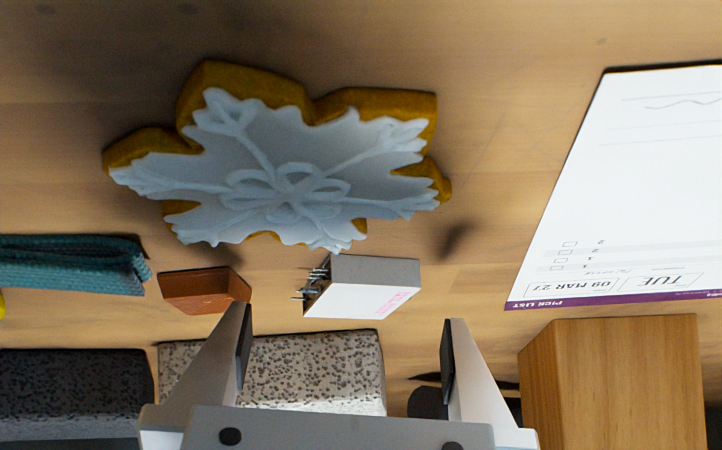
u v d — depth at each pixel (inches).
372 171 8.12
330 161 7.84
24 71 6.53
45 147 7.83
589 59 6.81
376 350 16.07
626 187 9.56
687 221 10.87
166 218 9.13
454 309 14.98
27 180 8.54
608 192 9.69
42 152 7.93
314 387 16.00
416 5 5.96
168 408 9.38
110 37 6.14
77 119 7.34
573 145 8.33
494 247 11.56
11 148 7.82
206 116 6.87
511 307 14.95
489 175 9.06
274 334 16.19
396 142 7.44
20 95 6.88
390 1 5.90
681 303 15.47
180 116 6.97
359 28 6.20
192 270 11.85
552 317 16.04
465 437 8.54
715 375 24.85
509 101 7.44
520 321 16.23
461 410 10.06
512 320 16.11
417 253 11.64
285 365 16.06
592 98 7.47
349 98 7.00
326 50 6.47
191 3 5.80
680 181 9.48
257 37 6.25
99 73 6.62
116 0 5.72
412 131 7.28
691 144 8.48
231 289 11.90
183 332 15.60
